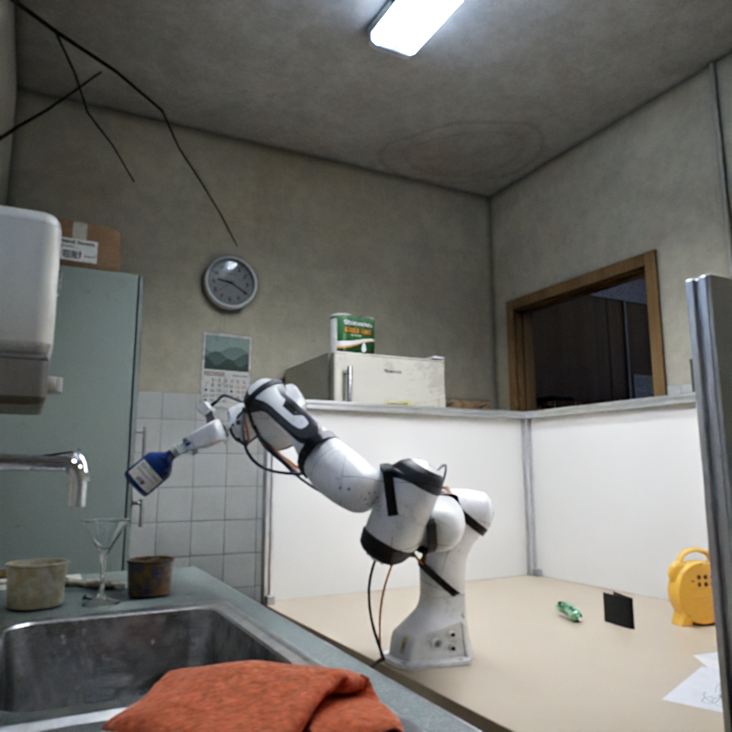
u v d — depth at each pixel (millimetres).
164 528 2896
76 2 2358
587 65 2733
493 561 2664
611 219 3157
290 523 2270
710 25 2489
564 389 4972
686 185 2797
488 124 3197
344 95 2946
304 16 2434
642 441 2326
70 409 2232
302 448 1343
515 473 2787
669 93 2909
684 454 2178
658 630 1782
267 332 3253
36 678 1122
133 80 2829
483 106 3038
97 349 2300
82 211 2935
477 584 2509
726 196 2612
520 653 1562
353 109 3061
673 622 1854
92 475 2233
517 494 2775
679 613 1846
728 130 2641
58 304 2263
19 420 2157
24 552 2108
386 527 1256
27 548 2113
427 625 1490
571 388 5007
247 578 3030
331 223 3511
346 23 2472
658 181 2928
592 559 2481
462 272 3868
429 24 2356
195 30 2509
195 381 3054
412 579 2471
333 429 2402
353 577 2355
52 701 1125
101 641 1178
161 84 2859
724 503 806
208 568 2957
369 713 639
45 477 2167
